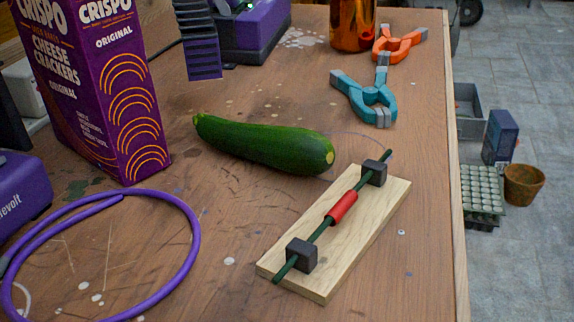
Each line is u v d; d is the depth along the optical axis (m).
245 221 0.490
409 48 0.828
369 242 0.449
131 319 0.395
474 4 3.492
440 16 0.994
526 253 1.691
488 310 1.499
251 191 0.530
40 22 0.489
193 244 0.452
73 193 0.536
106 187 0.544
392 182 0.515
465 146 2.264
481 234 1.776
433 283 0.416
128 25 0.471
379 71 0.730
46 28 0.485
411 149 0.589
